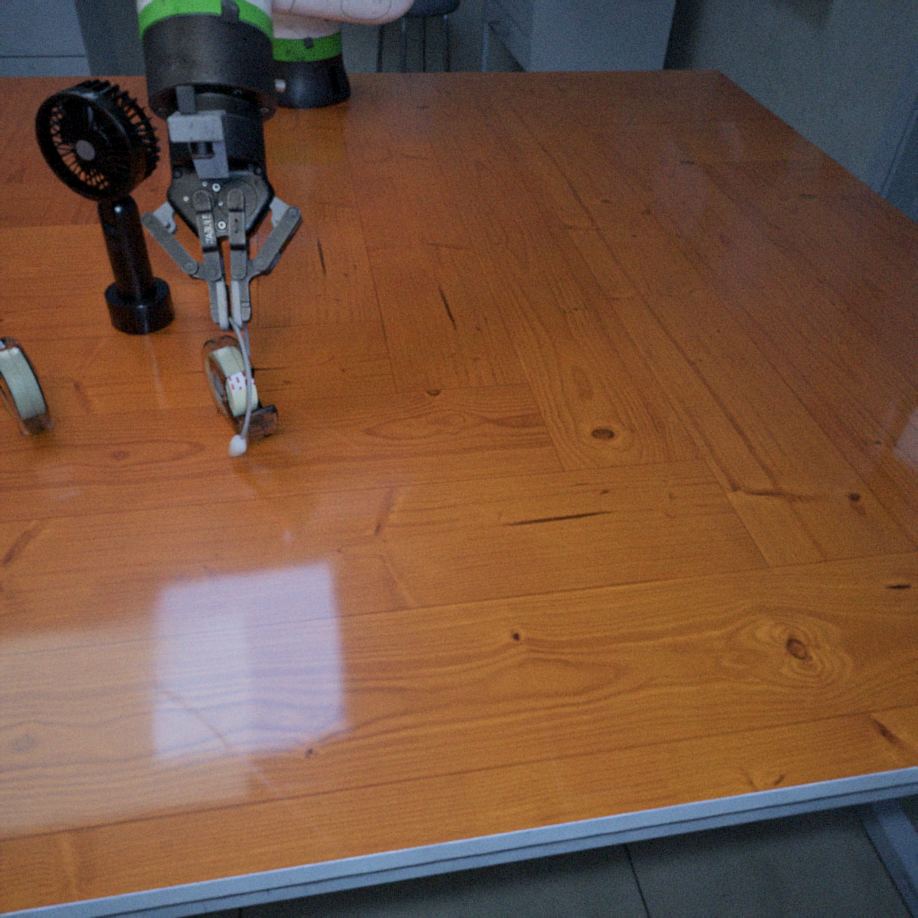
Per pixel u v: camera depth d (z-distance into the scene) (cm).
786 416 74.7
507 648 54.6
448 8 277.1
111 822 45.0
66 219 97.0
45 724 49.1
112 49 290.0
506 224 101.0
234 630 54.7
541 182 110.8
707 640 55.8
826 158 121.6
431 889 127.4
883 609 58.5
